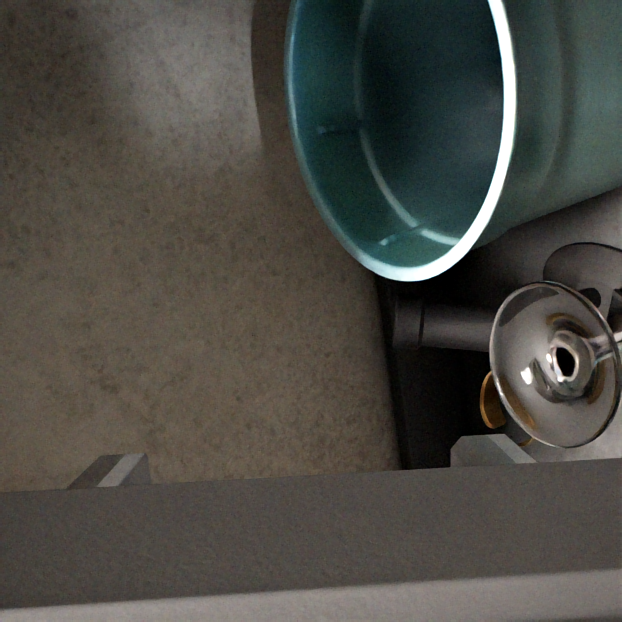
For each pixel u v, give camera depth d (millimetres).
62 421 496
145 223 503
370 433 637
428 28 471
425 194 484
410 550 63
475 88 509
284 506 72
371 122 477
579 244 531
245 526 68
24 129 454
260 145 538
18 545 66
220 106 517
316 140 465
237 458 572
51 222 471
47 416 491
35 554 64
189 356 537
